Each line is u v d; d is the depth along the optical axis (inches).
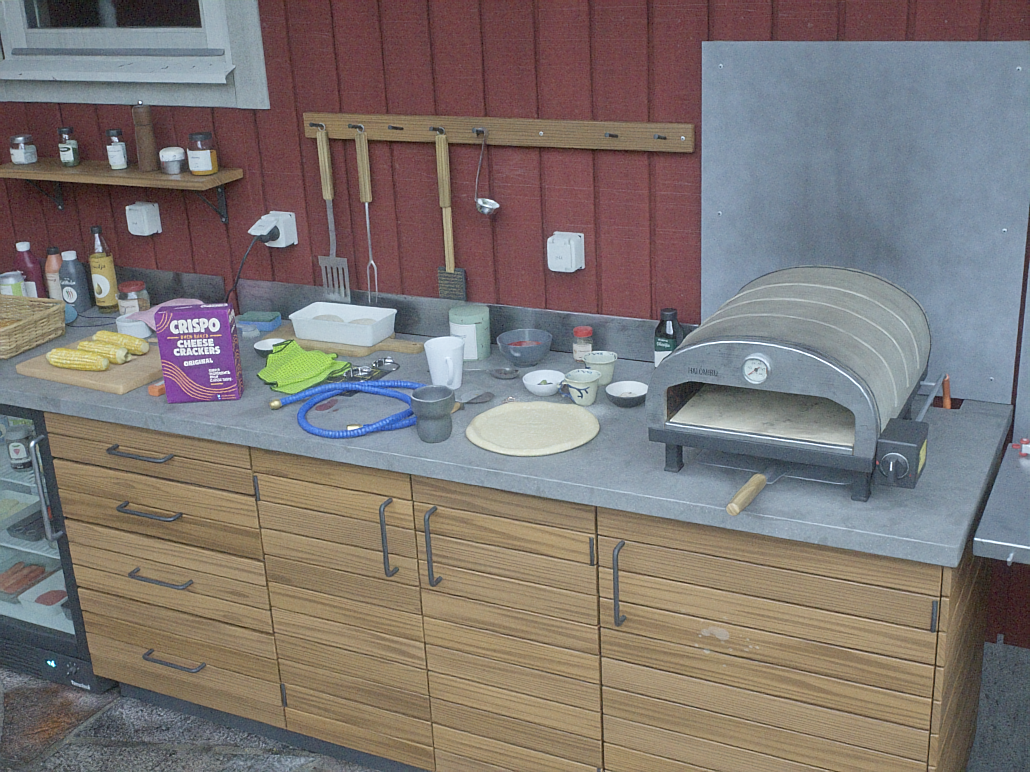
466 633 105.51
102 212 142.89
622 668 99.44
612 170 113.33
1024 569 108.61
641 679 98.96
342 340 124.39
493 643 104.55
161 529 118.16
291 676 116.95
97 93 136.88
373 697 113.04
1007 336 101.90
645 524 94.01
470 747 109.70
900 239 103.14
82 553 124.54
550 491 95.64
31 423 137.24
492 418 106.34
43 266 149.44
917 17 97.72
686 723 98.44
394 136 121.22
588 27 109.95
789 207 106.39
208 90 130.06
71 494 122.28
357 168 125.53
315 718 117.38
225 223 135.56
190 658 122.53
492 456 99.73
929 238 102.08
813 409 92.97
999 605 110.76
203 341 111.80
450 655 107.17
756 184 107.01
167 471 115.18
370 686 112.74
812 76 101.95
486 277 123.00
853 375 87.72
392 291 128.62
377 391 113.00
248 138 130.30
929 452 96.15
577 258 116.13
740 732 96.44
